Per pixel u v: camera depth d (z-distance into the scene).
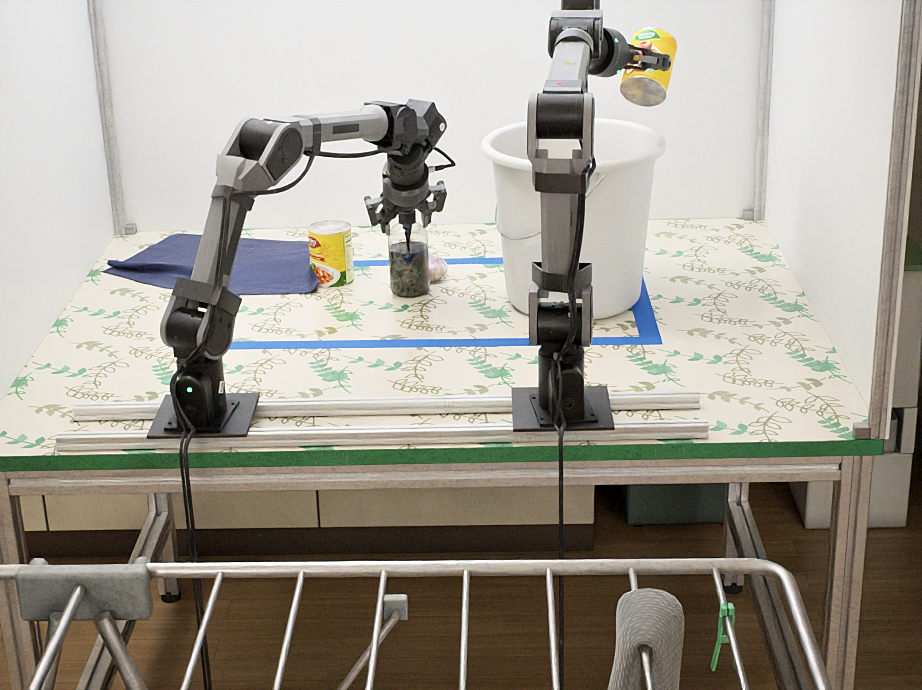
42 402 2.286
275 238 2.962
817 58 2.459
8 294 2.342
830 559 2.201
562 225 2.011
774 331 2.451
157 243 2.951
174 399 2.086
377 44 2.877
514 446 2.102
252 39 2.878
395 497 3.334
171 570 1.598
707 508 3.485
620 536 3.496
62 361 2.429
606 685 2.968
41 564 1.608
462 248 2.873
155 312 2.615
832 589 2.189
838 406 2.186
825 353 2.363
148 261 2.853
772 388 2.250
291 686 2.998
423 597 3.283
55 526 3.387
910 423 3.384
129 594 1.578
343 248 2.675
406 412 2.204
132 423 2.208
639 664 1.463
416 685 2.988
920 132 3.549
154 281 2.752
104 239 2.929
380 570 1.590
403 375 2.336
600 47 2.251
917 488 3.660
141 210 3.012
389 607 1.537
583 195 1.983
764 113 2.896
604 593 3.274
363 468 2.130
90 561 3.467
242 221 2.117
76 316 2.610
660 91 2.458
